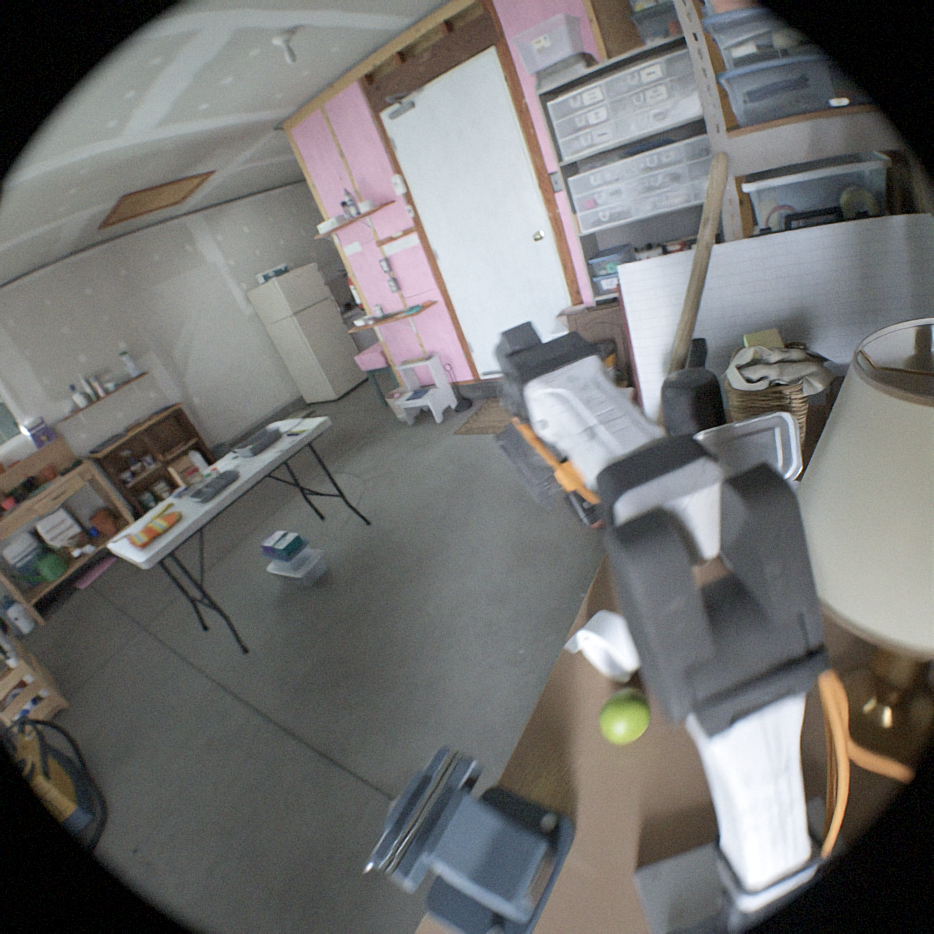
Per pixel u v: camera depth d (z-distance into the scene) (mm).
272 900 1252
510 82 2577
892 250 847
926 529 262
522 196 2963
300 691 1994
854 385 305
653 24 2070
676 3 792
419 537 2677
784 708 236
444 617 2077
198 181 3959
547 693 685
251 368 5627
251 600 2742
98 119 1956
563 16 2232
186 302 4981
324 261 6454
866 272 898
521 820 532
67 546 3928
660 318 1198
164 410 4491
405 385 4480
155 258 4694
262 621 2526
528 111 2631
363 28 2393
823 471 342
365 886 1230
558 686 688
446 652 1906
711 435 772
